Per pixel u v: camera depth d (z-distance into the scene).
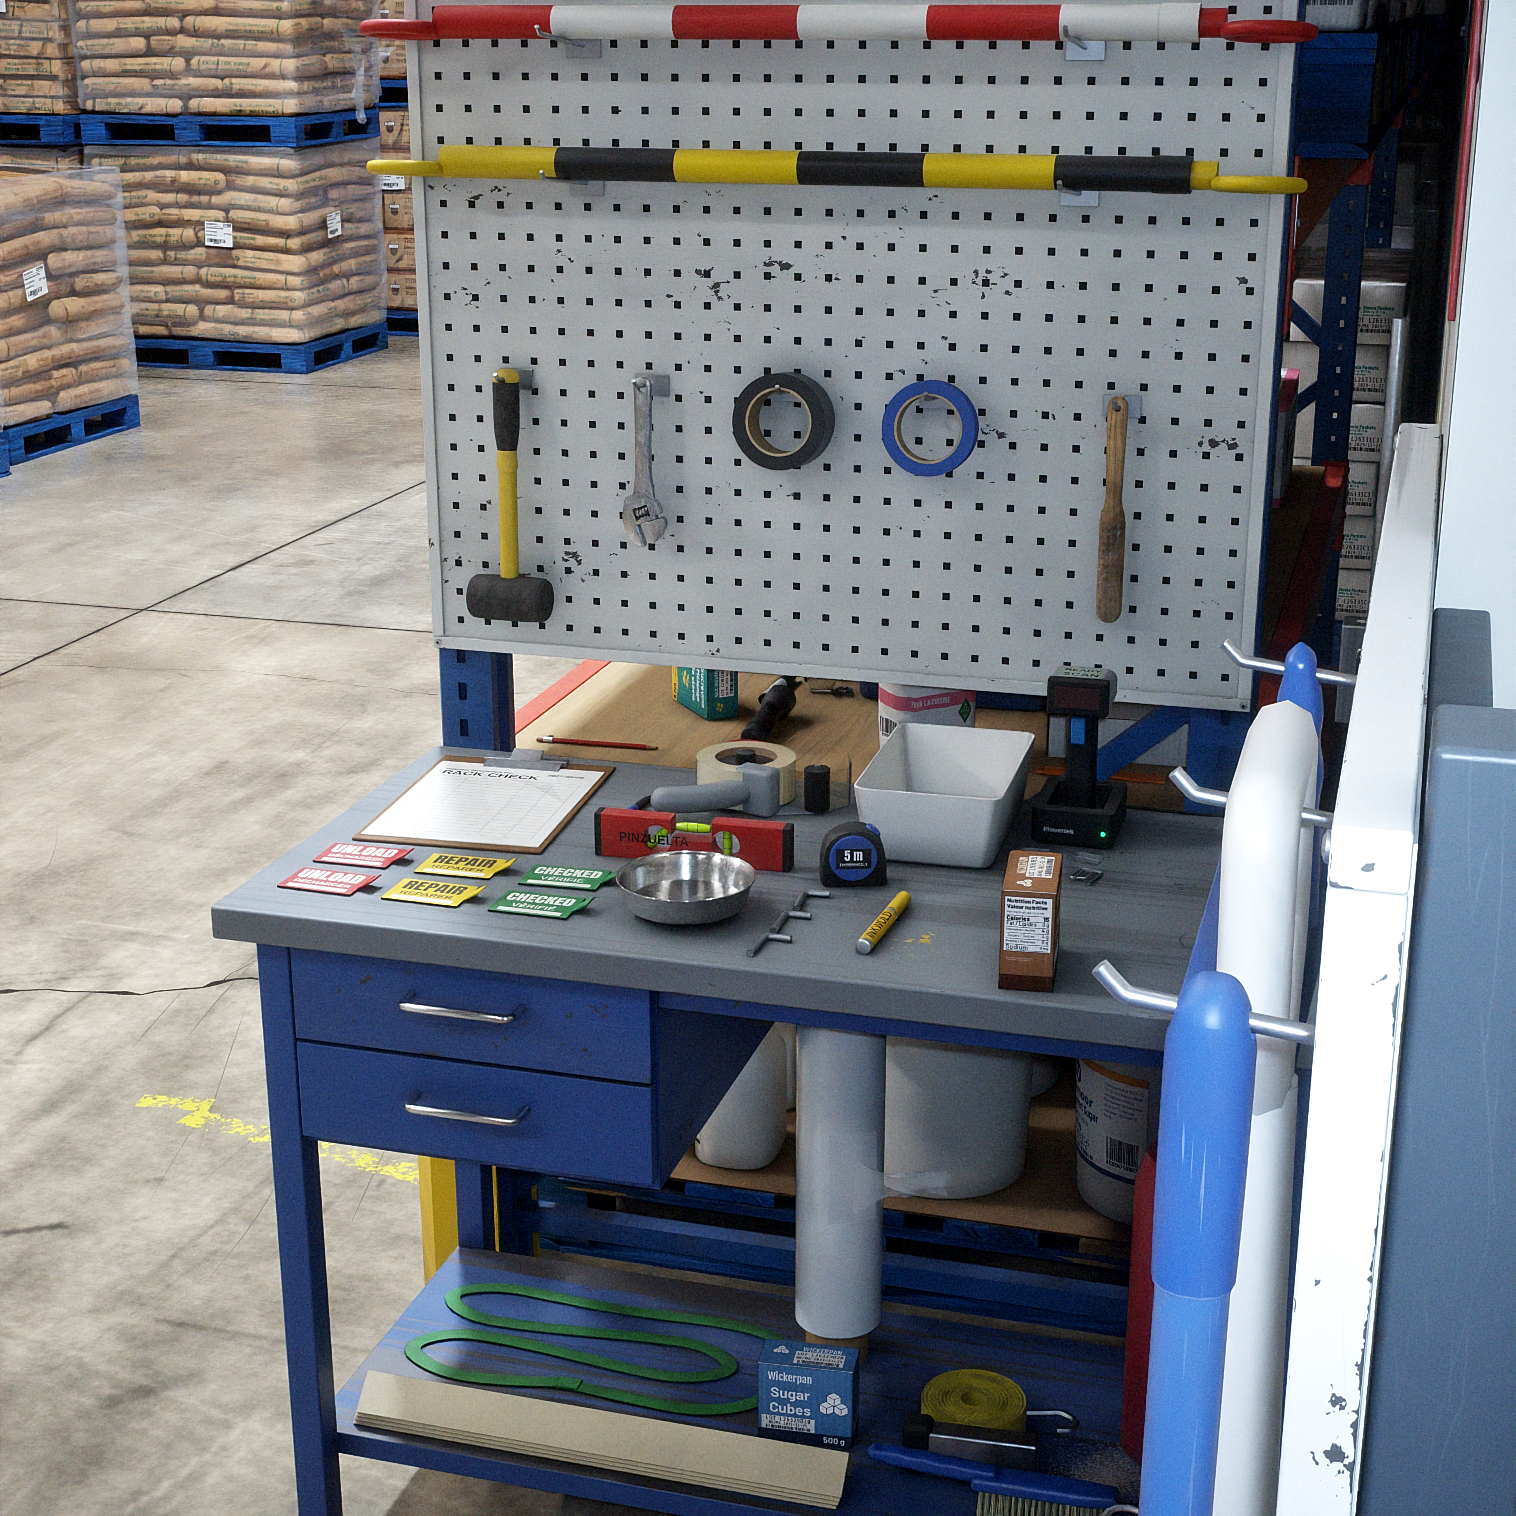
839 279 2.751
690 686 3.346
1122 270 2.655
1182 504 2.716
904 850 2.609
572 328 2.864
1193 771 2.827
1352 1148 0.569
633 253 2.813
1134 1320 2.658
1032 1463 2.647
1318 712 1.018
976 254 2.697
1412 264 7.071
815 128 2.706
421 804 2.798
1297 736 0.846
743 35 2.625
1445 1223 0.574
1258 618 2.750
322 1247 2.680
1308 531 4.499
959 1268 3.171
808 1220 2.834
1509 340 0.815
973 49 2.628
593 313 2.851
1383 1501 0.601
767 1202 3.434
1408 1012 0.561
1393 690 0.654
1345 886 0.550
